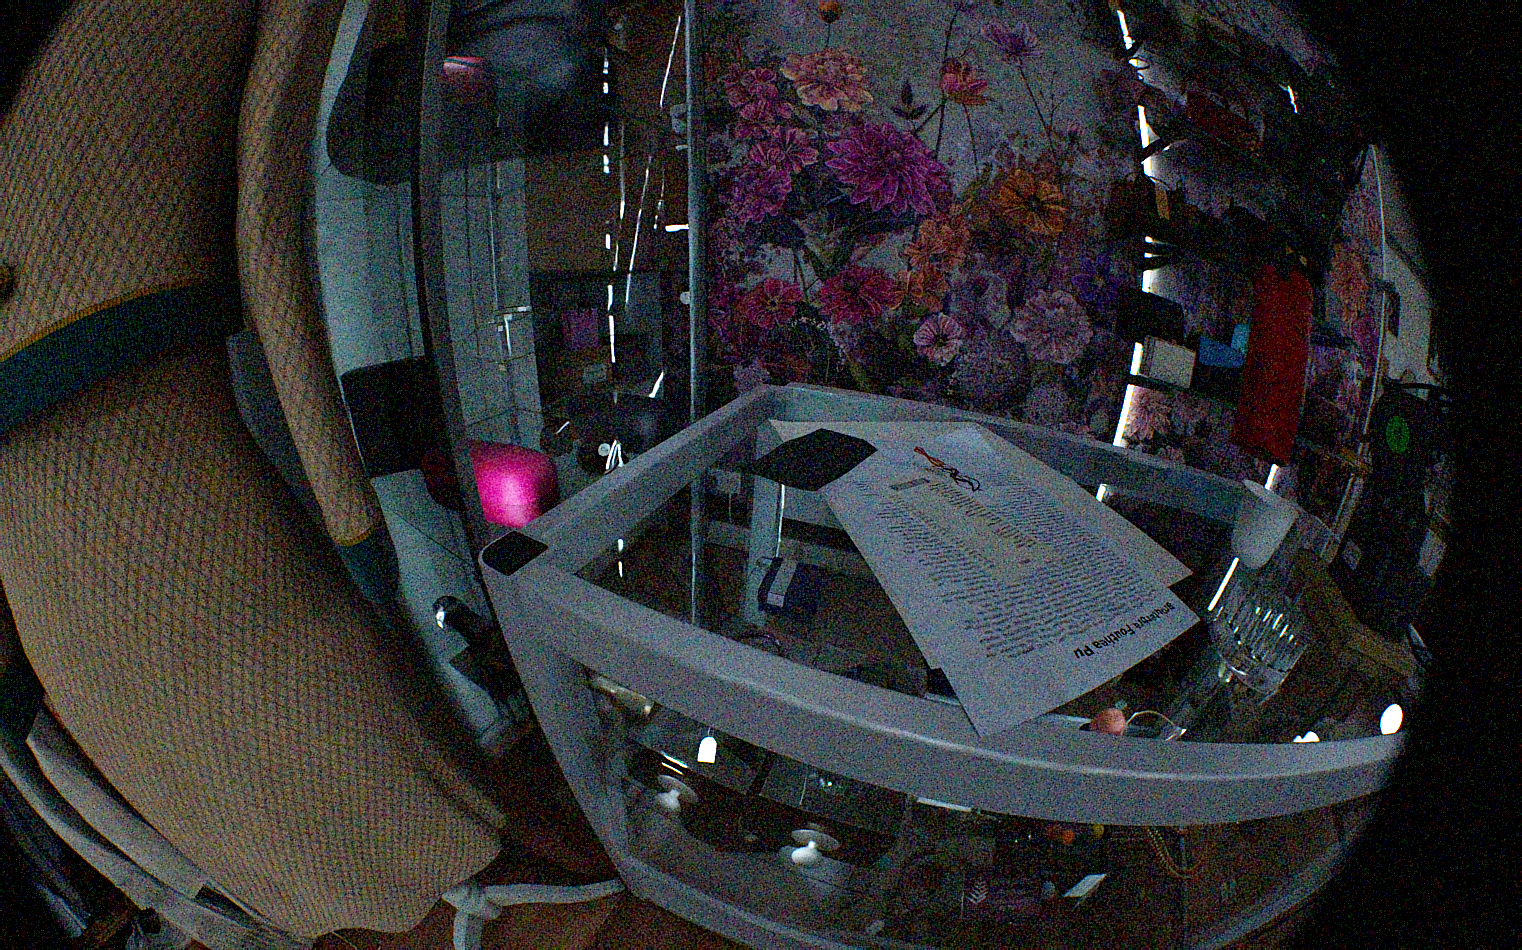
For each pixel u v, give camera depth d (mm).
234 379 411
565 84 301
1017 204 856
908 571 209
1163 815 66
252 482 177
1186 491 314
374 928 182
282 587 180
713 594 1505
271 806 138
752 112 1085
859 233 1121
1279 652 58
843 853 249
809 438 394
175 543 117
